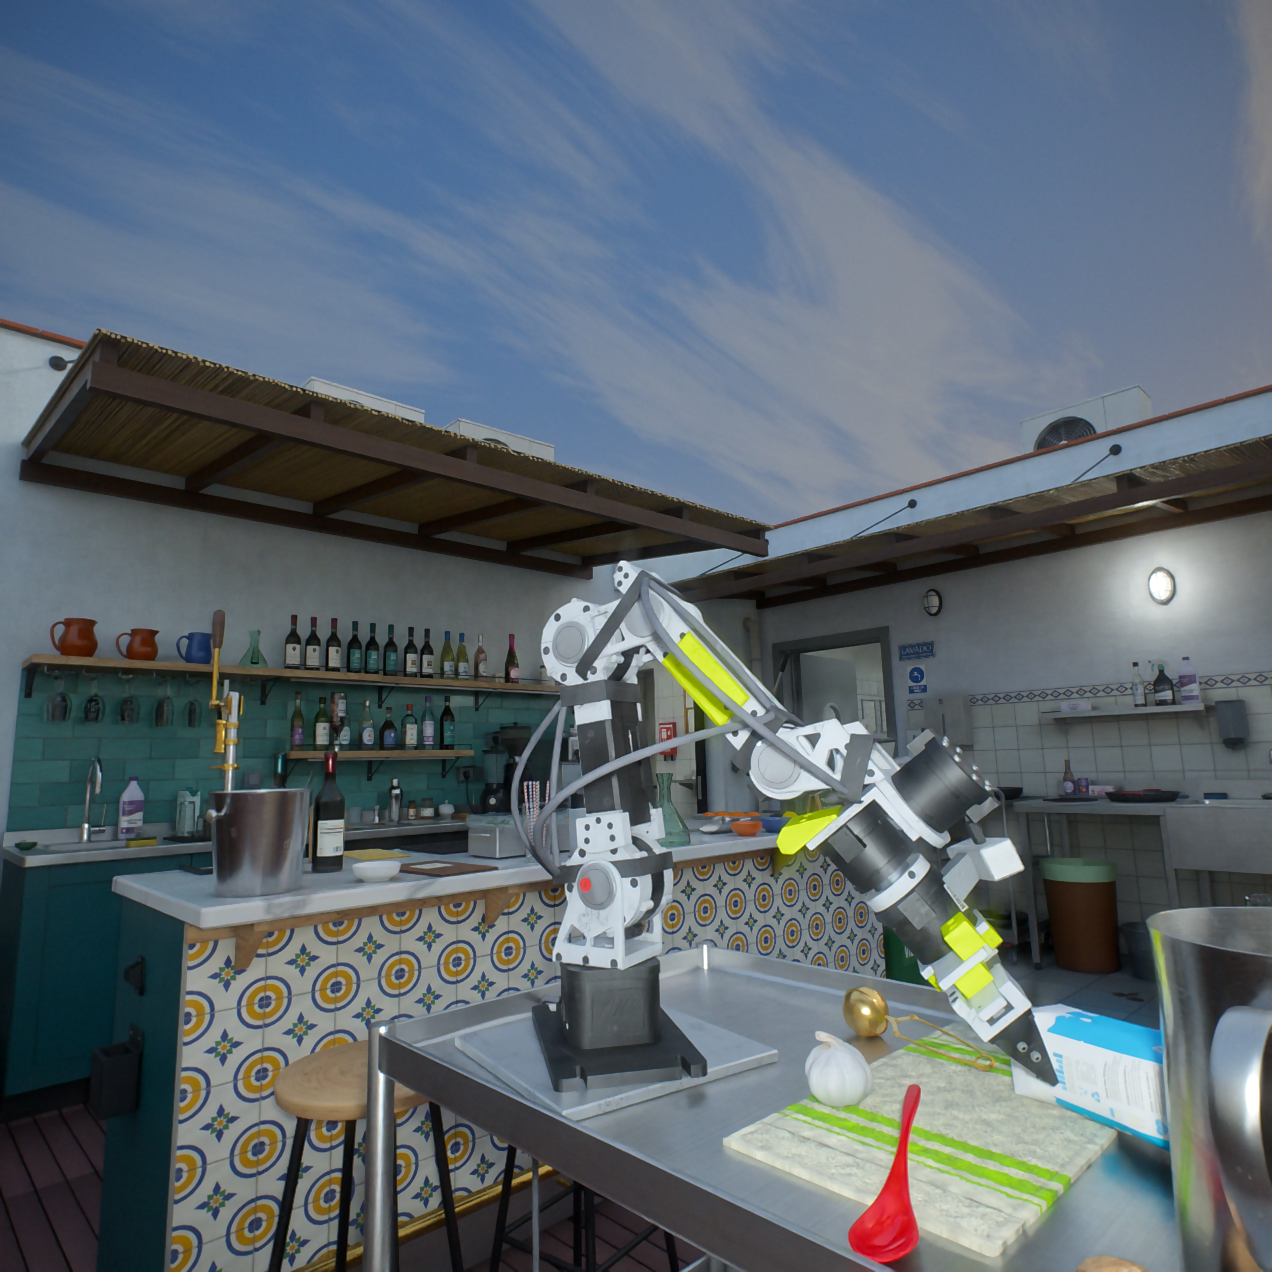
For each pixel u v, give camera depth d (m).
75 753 3.506
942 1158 0.535
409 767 4.558
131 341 2.412
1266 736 4.363
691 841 2.579
